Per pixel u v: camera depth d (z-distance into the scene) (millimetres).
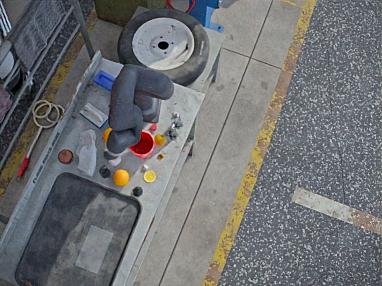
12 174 2676
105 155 1676
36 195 1831
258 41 3031
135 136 1614
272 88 2908
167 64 2263
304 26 3085
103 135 1878
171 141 1924
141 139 1893
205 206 2634
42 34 2011
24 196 1772
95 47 2992
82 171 1871
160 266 2510
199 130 2798
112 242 1767
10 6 3118
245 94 2889
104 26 3052
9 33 1792
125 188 1850
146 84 1504
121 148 1610
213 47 2412
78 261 1735
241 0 3150
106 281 1713
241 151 2755
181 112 1971
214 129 2802
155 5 2854
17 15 3089
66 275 1717
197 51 2259
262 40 3035
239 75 2936
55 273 1718
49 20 2016
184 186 2674
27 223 1789
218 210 2627
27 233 1775
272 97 2885
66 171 1870
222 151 2753
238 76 2933
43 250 1747
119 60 2280
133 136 1615
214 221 2605
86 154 1831
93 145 1840
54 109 2830
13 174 2676
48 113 2797
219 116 2832
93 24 3057
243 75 2937
